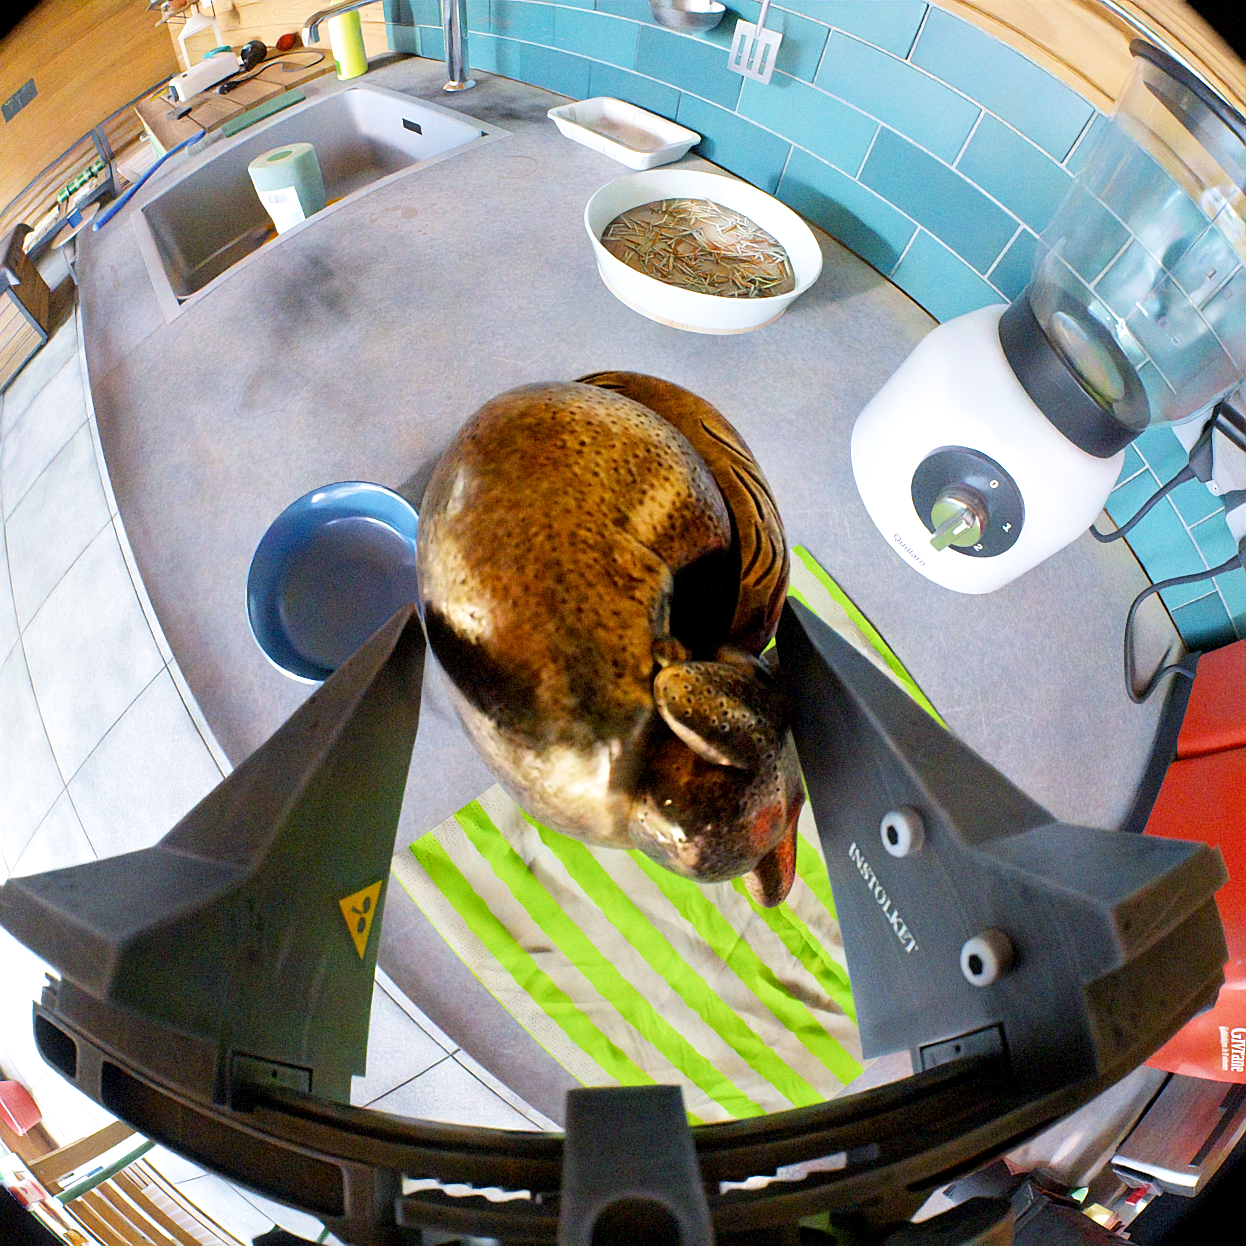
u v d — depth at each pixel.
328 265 0.394
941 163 0.299
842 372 0.392
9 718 1.021
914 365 0.278
